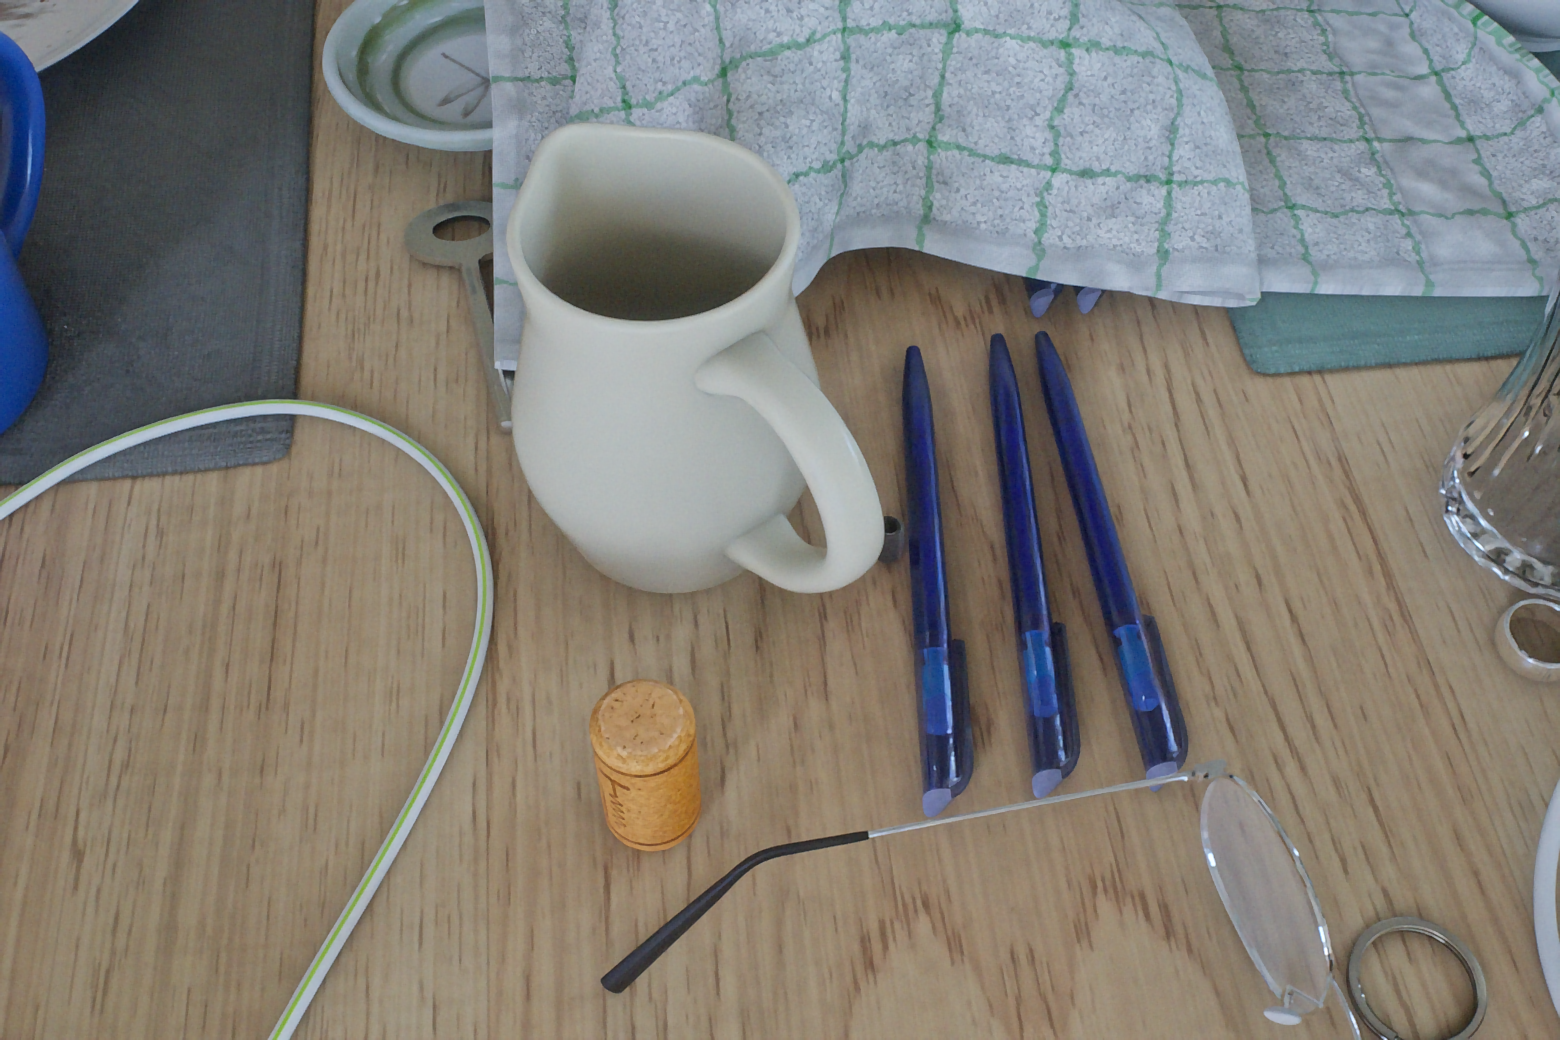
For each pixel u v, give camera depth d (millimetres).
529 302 327
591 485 351
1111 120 431
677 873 350
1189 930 341
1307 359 439
